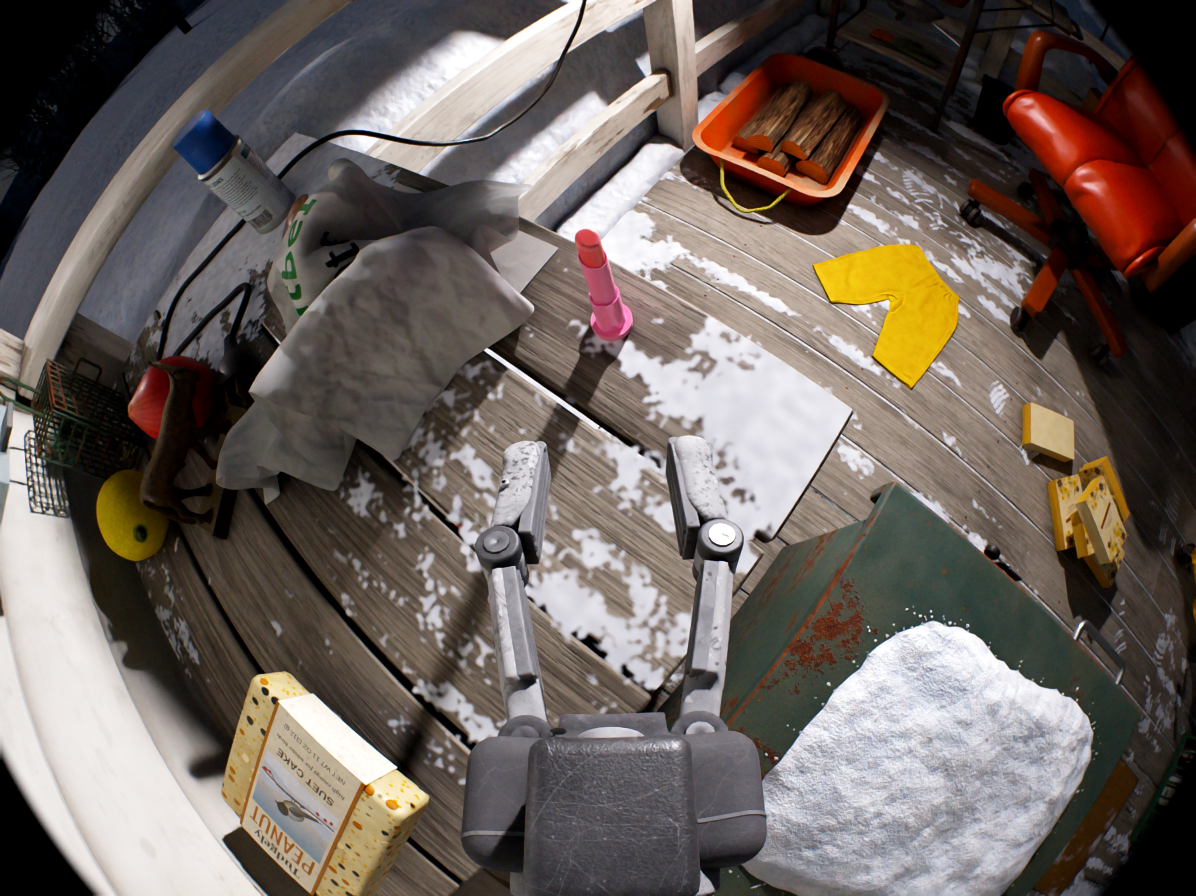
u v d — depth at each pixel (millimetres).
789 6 1097
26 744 88
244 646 273
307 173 385
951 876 260
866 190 1134
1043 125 546
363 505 276
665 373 264
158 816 150
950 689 322
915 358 995
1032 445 869
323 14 326
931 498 920
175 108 306
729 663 617
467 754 230
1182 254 341
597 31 716
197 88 303
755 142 1135
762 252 1131
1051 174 600
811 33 1322
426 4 772
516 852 62
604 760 57
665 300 276
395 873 213
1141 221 423
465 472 270
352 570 267
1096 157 476
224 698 261
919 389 981
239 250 375
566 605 243
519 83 693
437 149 672
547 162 931
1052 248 862
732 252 1143
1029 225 891
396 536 268
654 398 262
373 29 766
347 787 173
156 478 226
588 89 1016
